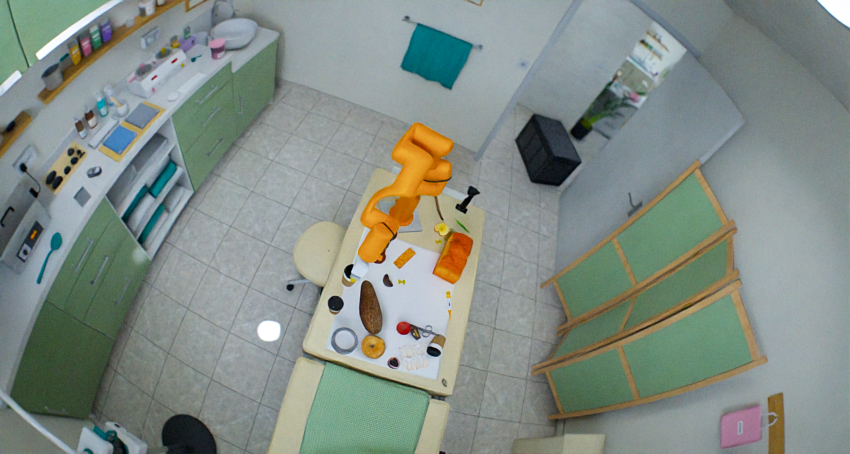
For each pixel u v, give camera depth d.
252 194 2.247
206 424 1.330
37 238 0.681
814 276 0.673
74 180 0.920
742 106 1.306
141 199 1.462
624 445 1.366
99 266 1.060
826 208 0.665
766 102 1.103
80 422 0.778
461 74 2.550
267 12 2.306
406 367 1.321
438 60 2.400
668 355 1.236
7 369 0.367
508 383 2.120
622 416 1.517
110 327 1.189
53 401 0.616
